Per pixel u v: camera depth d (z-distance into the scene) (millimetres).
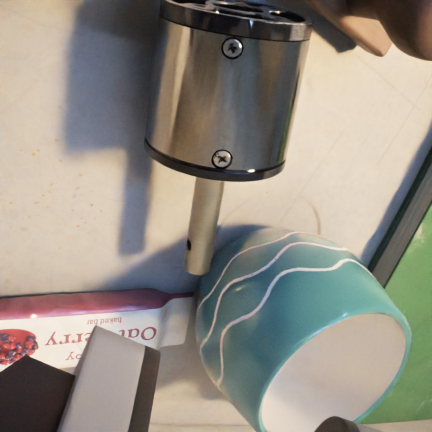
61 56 221
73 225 257
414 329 370
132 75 236
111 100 238
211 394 348
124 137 248
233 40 189
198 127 204
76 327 262
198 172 210
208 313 264
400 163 322
